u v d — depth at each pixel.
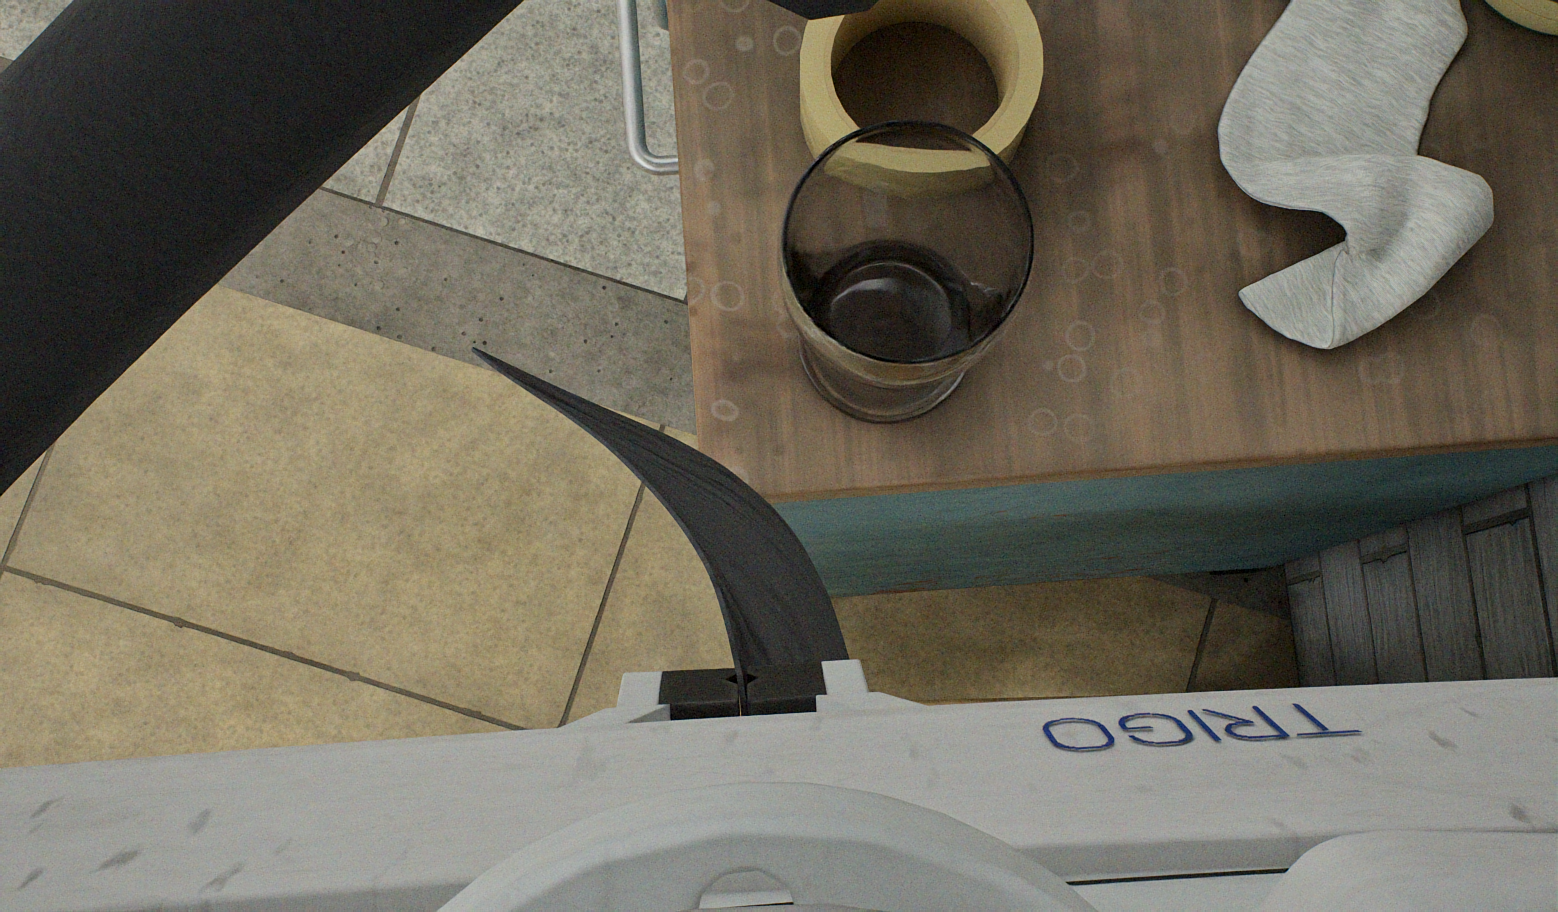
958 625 1.495
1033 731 0.160
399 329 1.547
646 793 0.150
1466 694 0.165
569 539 1.515
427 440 1.532
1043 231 0.723
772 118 0.733
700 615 1.502
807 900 0.108
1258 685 1.481
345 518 1.523
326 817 0.149
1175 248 0.720
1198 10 0.735
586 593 1.507
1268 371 0.711
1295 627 1.477
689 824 0.107
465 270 1.554
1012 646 1.491
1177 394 0.711
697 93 0.736
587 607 1.506
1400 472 0.876
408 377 1.541
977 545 1.096
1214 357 0.713
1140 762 0.151
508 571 1.512
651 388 1.533
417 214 1.564
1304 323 0.708
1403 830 0.108
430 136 1.574
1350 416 0.708
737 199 0.728
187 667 1.507
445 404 1.536
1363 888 0.102
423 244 1.558
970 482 0.711
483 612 1.507
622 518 1.517
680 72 0.737
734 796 0.110
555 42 1.585
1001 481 0.715
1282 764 0.149
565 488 1.522
